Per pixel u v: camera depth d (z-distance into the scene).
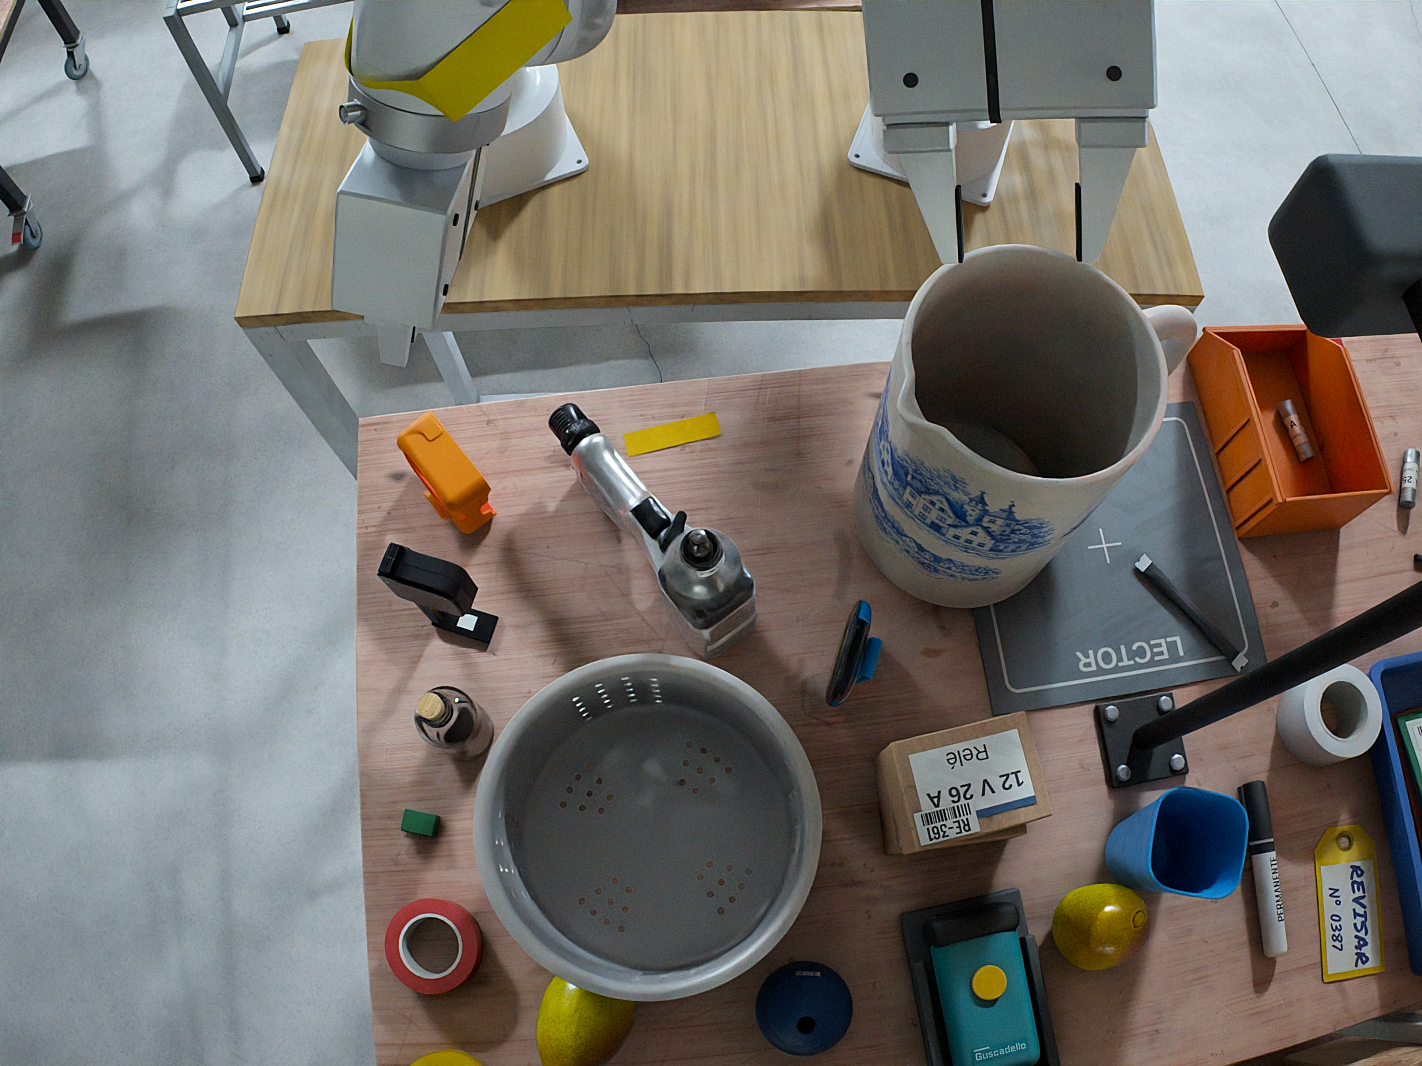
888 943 0.622
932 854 0.643
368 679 0.689
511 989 0.612
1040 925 0.623
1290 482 0.734
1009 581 0.647
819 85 0.888
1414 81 2.132
